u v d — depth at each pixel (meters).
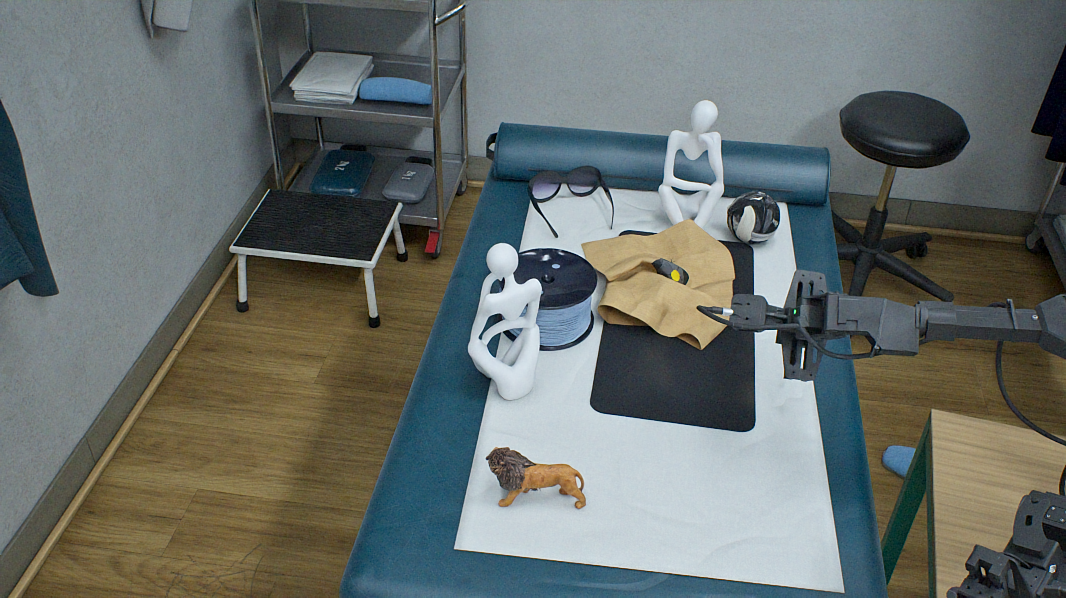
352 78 2.874
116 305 2.367
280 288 2.897
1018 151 3.010
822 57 2.925
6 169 1.663
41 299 2.066
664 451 1.453
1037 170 3.038
